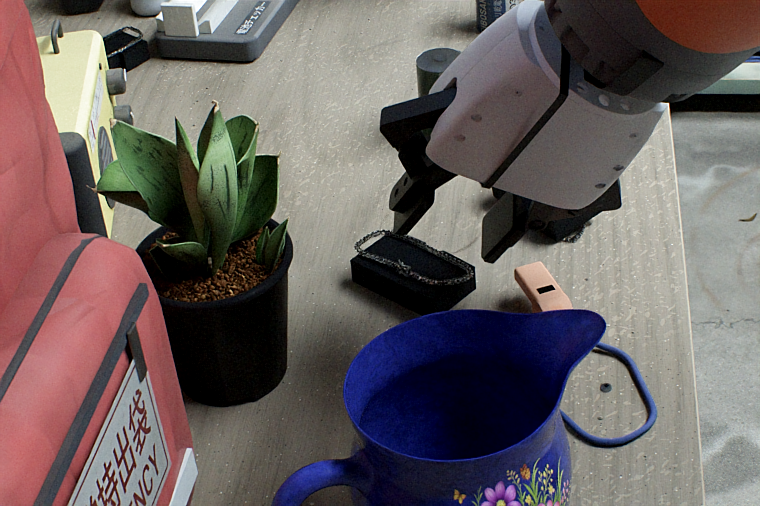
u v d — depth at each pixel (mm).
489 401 651
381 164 944
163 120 1017
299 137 981
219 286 717
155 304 576
